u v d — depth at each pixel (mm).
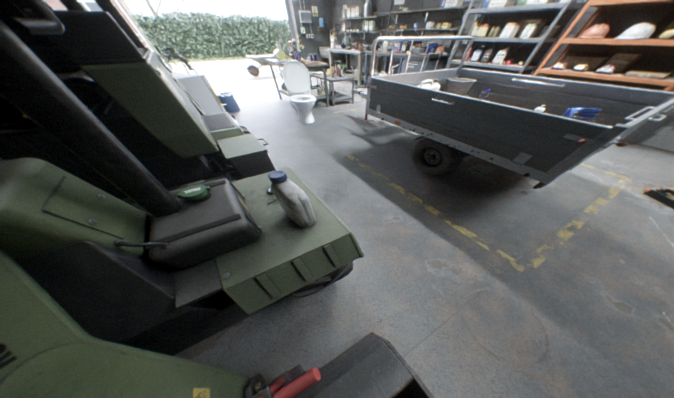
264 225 598
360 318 919
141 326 423
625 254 1186
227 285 456
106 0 839
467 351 824
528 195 1616
